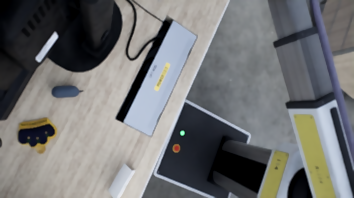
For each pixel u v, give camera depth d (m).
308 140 0.579
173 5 0.721
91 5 0.351
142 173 0.675
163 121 0.700
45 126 0.588
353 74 1.851
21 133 0.571
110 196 0.644
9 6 0.285
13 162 0.571
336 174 0.541
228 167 1.362
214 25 0.767
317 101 0.526
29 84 0.587
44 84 0.598
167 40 0.712
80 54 0.616
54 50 0.596
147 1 0.694
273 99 1.998
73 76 0.621
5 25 0.289
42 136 0.586
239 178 1.234
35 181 0.585
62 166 0.606
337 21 1.861
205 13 0.757
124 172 0.634
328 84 0.551
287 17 0.541
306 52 0.531
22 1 0.290
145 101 0.684
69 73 0.618
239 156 1.310
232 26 1.883
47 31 0.390
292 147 0.737
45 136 0.588
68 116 0.614
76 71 0.613
